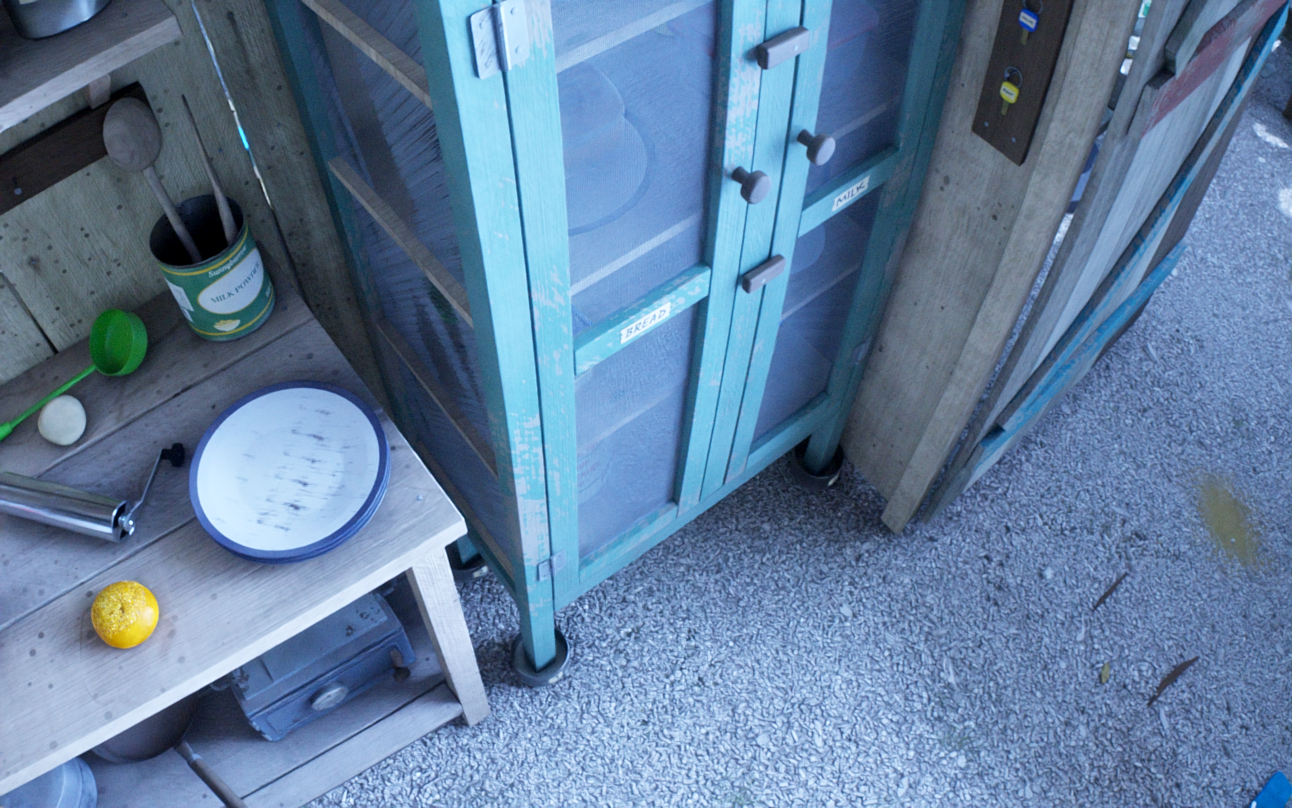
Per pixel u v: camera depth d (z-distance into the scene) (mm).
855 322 1356
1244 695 1254
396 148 948
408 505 1005
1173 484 1546
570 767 1588
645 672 1657
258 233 1289
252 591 985
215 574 1006
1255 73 1066
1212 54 848
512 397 1001
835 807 1424
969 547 1620
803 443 1817
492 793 1593
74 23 813
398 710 1565
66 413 1137
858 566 1665
